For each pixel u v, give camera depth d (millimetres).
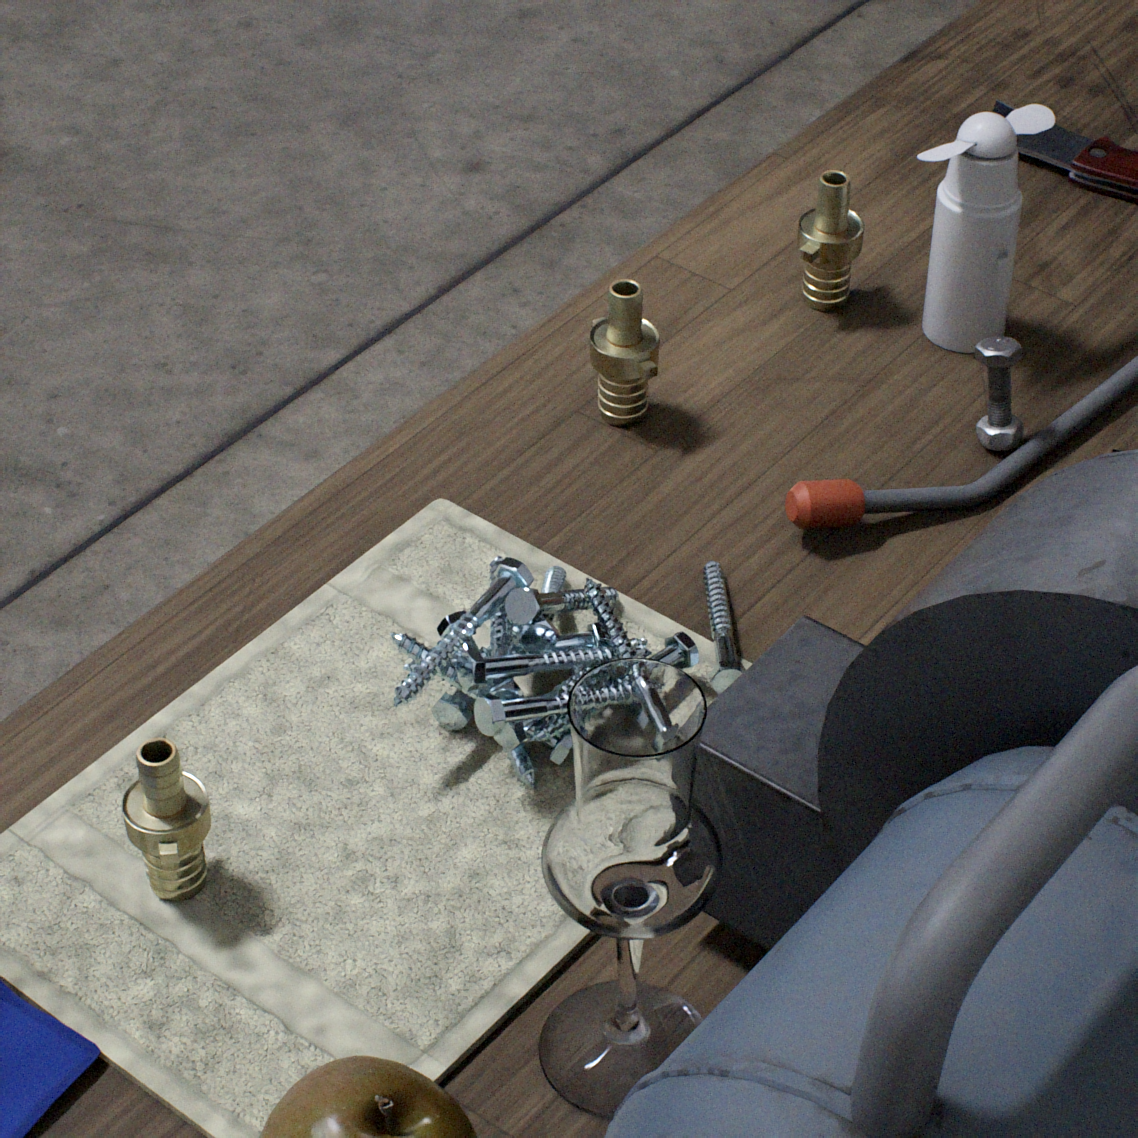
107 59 3036
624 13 3112
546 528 969
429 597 933
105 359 2570
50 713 894
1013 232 1019
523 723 847
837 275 1063
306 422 2489
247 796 857
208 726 883
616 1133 575
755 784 742
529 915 817
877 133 1186
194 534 2362
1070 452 1004
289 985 795
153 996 791
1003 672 640
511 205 2781
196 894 823
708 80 2987
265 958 803
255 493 2407
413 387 2531
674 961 807
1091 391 1034
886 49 3045
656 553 958
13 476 2428
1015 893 507
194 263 2700
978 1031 545
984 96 1213
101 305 2643
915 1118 519
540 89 2971
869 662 672
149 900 822
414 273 2683
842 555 957
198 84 2987
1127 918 571
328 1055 774
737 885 777
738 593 941
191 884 818
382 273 2683
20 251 2722
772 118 2921
